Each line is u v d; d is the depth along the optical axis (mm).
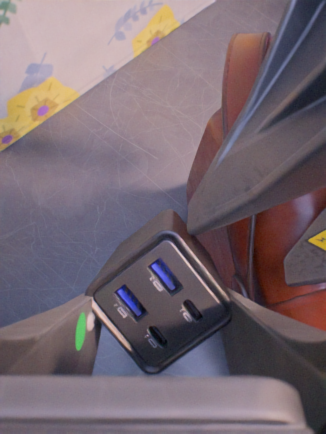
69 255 353
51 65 347
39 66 338
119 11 355
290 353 75
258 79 110
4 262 351
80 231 360
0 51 298
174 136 393
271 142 102
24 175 379
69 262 351
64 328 96
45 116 395
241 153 110
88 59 375
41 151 387
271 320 97
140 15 379
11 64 315
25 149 388
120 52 401
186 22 441
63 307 109
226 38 433
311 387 66
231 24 440
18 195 372
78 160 384
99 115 401
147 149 388
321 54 100
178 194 373
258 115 111
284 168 86
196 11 441
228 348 133
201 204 116
